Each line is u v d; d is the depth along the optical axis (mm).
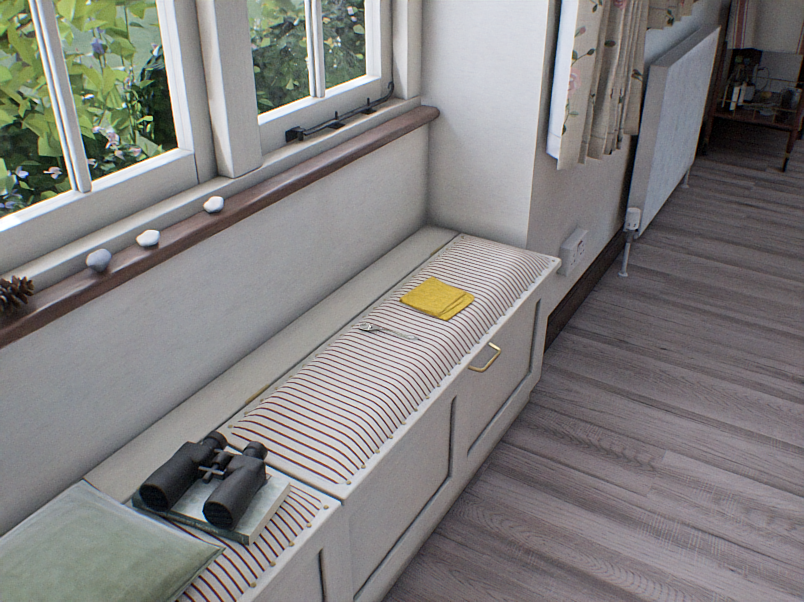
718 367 2124
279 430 1174
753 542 1561
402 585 1475
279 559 976
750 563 1512
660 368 2121
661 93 2295
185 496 996
